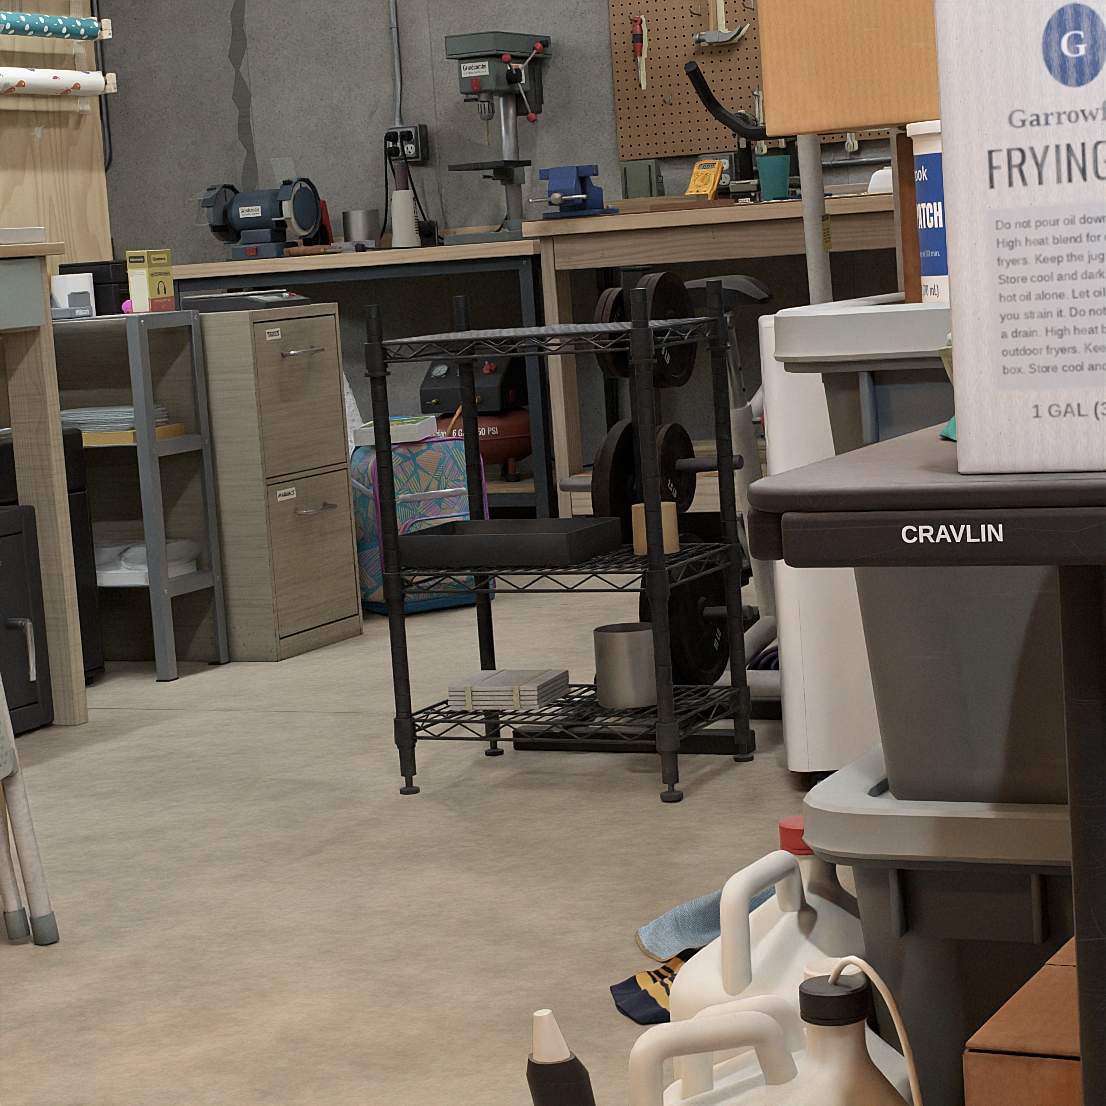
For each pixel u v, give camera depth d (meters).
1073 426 1.279
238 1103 2.613
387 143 7.512
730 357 4.673
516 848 3.639
